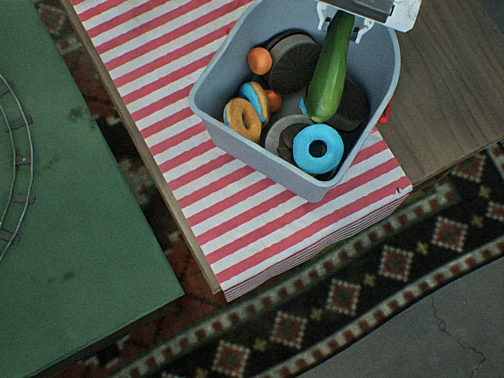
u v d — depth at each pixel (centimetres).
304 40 140.1
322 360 213.4
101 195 148.5
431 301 217.8
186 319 215.4
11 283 144.2
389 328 215.8
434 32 155.2
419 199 224.5
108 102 230.9
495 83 152.6
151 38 154.3
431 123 150.5
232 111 133.6
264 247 144.0
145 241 146.3
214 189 146.8
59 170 149.6
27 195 148.0
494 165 227.3
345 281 218.4
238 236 144.6
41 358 140.9
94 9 155.7
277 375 212.2
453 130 150.2
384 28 127.4
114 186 148.9
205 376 211.7
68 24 236.9
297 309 216.3
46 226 146.9
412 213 223.4
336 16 111.4
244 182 147.2
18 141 151.0
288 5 133.9
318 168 133.2
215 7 156.0
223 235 144.6
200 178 147.3
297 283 218.1
